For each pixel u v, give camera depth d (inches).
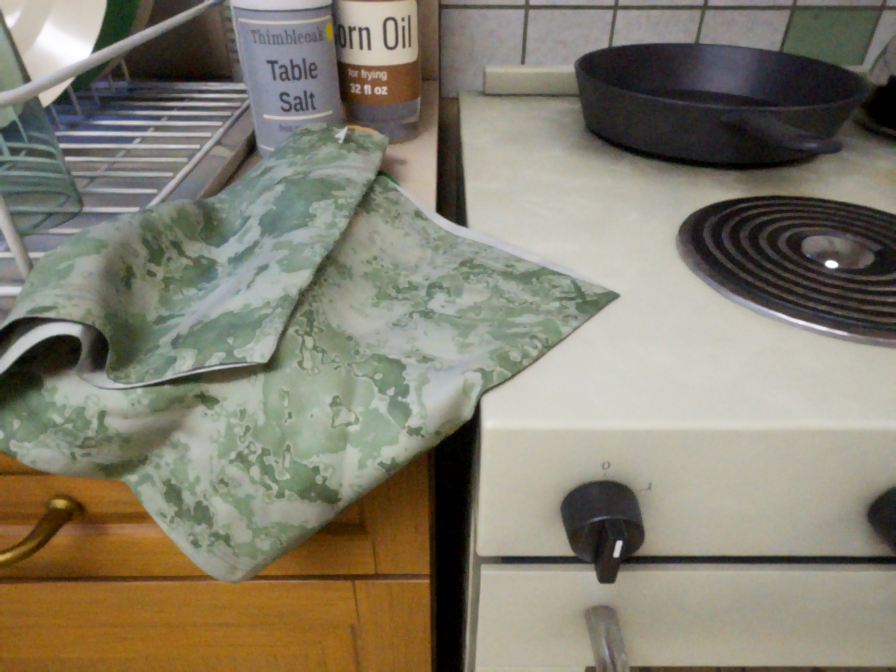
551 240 16.80
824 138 15.30
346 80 22.25
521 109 27.01
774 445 11.30
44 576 17.03
